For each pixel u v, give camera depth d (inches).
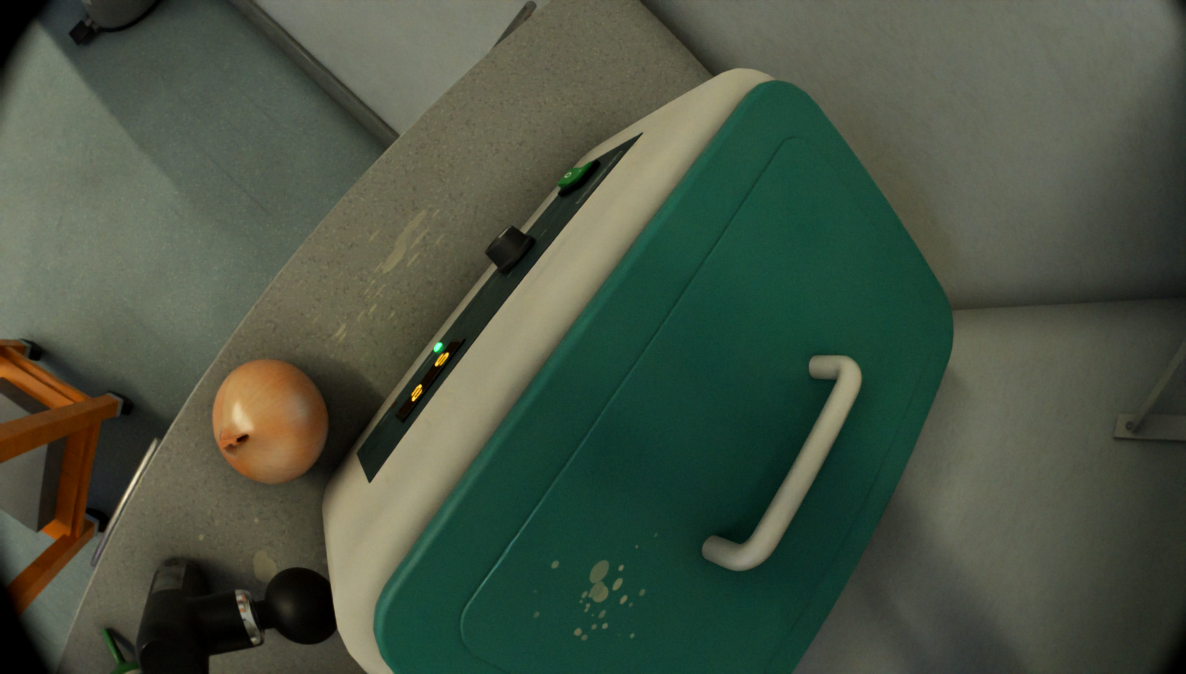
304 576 11.60
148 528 12.25
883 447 13.42
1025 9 11.87
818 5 16.75
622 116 19.77
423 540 8.59
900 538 19.34
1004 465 17.68
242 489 13.83
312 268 15.08
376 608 8.20
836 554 12.72
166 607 9.22
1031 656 12.13
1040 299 20.22
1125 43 10.06
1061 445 16.08
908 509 19.95
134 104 36.94
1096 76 11.67
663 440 10.45
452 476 9.31
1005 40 13.20
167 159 39.03
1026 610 13.38
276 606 10.84
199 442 13.31
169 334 39.38
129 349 37.42
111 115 35.78
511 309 11.38
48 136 32.23
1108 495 13.33
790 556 11.90
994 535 16.22
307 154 45.36
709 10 19.66
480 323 12.50
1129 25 9.53
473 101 17.33
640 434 10.23
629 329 10.26
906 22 15.17
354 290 15.64
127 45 35.85
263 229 43.60
